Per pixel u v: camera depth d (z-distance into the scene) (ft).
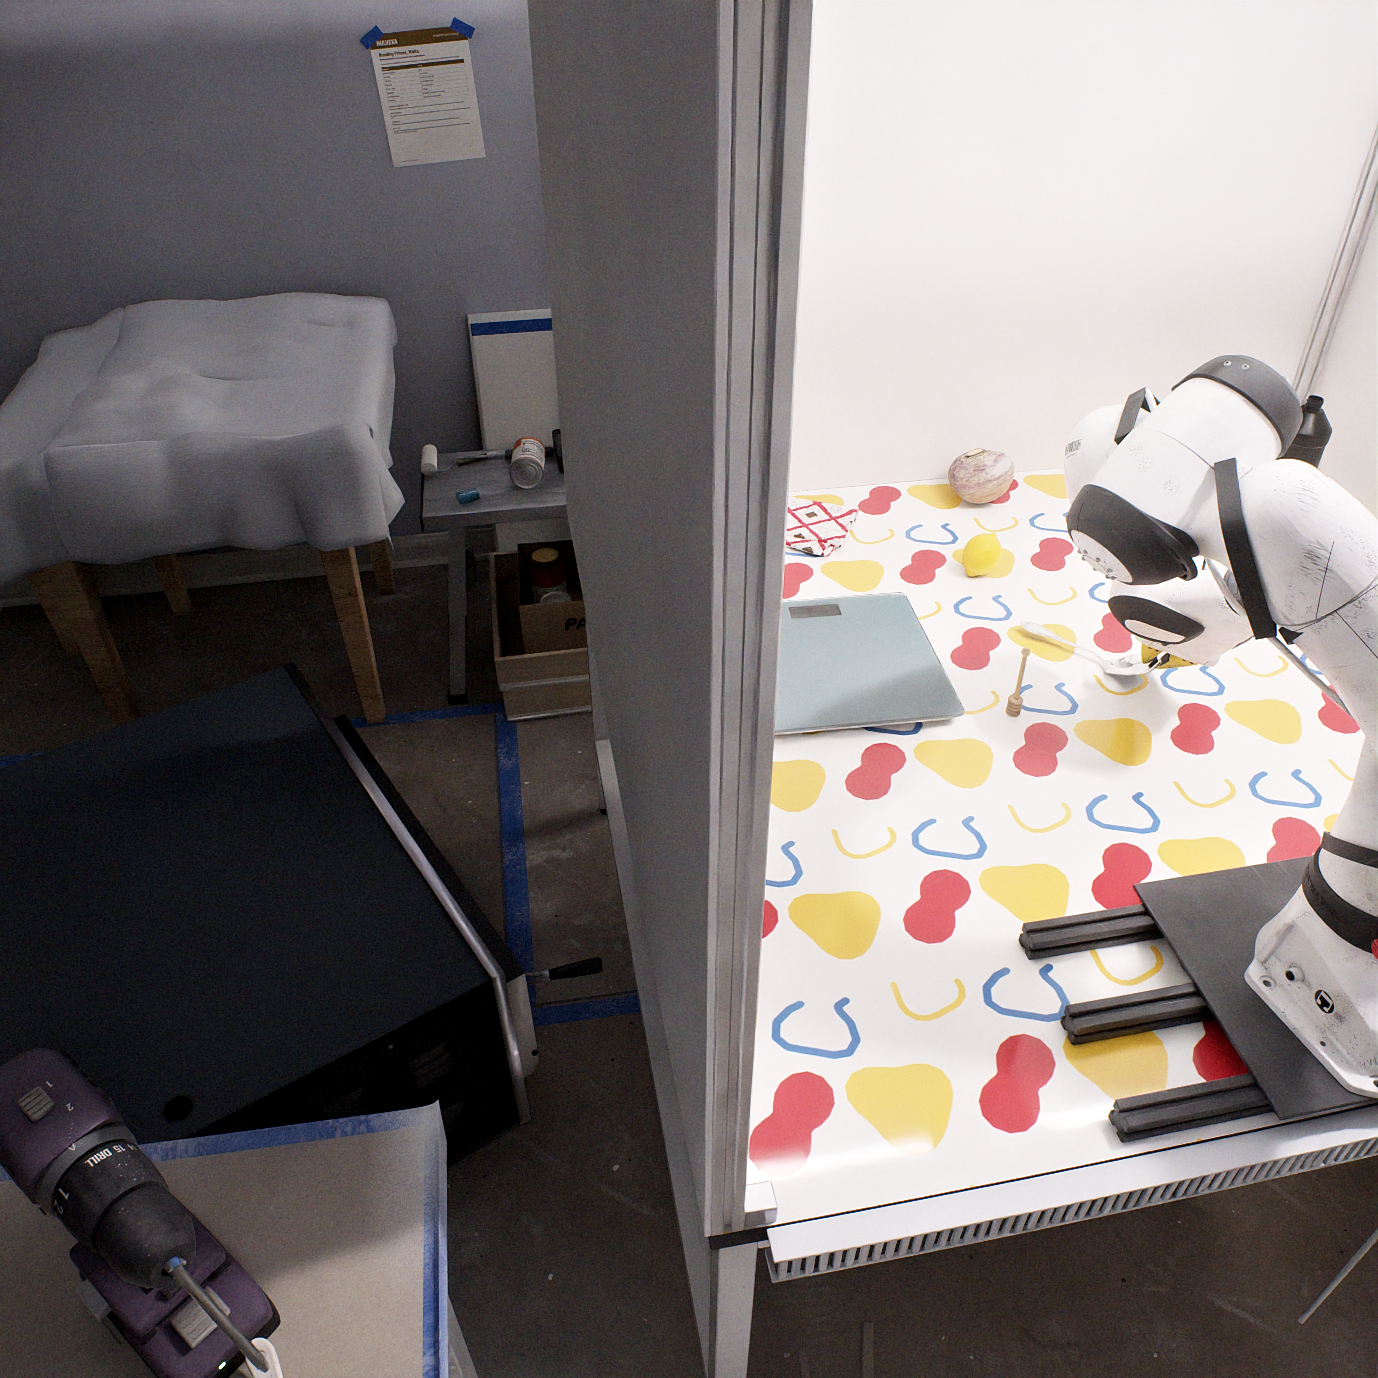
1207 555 2.972
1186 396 2.988
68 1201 1.857
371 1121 2.707
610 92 2.263
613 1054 6.260
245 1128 4.648
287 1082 4.666
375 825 5.877
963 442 6.581
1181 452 2.920
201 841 5.785
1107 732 4.845
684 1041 3.023
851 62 5.164
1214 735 4.824
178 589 9.586
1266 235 6.081
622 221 2.310
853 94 5.256
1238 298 6.298
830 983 3.810
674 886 2.809
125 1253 1.796
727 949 2.301
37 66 7.444
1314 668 5.203
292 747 6.374
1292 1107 3.282
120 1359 2.273
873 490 6.595
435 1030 5.054
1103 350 6.359
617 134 2.229
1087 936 3.847
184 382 7.174
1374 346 6.146
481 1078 5.468
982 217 5.746
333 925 5.342
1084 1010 3.595
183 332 8.092
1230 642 4.193
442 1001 4.996
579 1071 6.174
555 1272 5.297
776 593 1.756
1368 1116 3.388
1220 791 4.545
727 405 1.544
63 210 8.044
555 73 3.644
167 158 7.958
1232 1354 4.952
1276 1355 4.941
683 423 1.816
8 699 8.826
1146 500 2.940
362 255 8.631
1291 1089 3.330
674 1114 5.194
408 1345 2.305
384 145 8.165
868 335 6.050
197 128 7.871
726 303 1.448
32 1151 1.880
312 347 7.896
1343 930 3.344
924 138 5.443
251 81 7.747
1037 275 6.001
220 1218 2.521
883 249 5.762
